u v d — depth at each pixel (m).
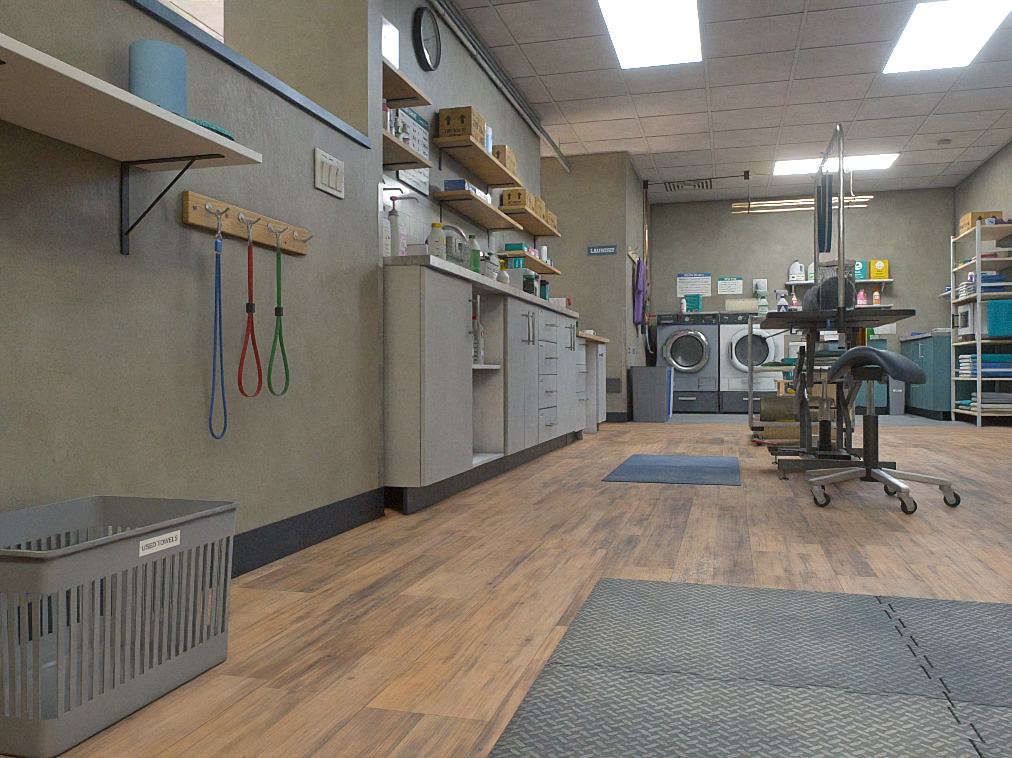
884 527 2.622
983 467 4.268
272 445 2.172
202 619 1.441
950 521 2.725
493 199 5.782
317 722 1.165
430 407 2.887
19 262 1.399
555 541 2.414
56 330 1.476
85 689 1.099
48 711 1.198
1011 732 1.105
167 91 1.589
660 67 5.982
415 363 2.846
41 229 1.444
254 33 2.867
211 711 1.204
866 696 1.229
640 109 6.935
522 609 1.720
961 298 7.961
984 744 1.070
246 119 2.059
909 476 3.055
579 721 1.143
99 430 1.576
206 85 1.901
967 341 8.056
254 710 1.207
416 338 2.845
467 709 1.209
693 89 6.433
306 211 2.350
